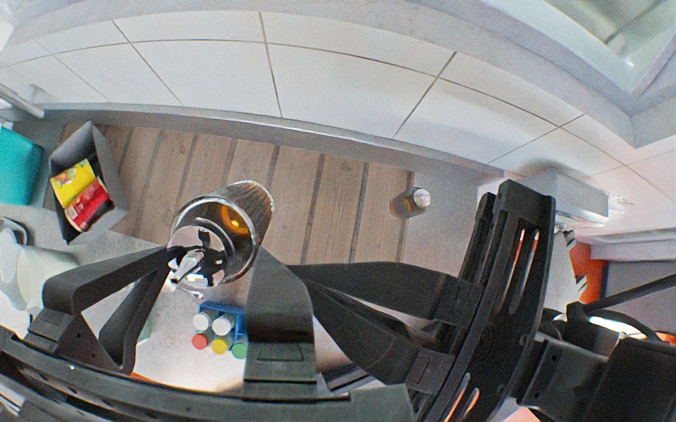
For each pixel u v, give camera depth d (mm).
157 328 501
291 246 540
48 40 217
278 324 71
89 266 86
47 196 506
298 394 58
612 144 265
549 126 297
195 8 218
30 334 51
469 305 102
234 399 58
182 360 497
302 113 441
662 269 954
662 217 411
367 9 229
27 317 1048
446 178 572
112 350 89
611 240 1334
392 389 61
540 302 83
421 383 98
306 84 350
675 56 125
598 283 1544
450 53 235
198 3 219
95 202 447
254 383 60
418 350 97
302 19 229
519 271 108
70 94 402
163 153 544
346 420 53
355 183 564
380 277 107
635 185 338
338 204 556
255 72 334
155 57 300
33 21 207
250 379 60
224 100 425
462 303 101
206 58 306
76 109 445
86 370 53
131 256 108
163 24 235
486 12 214
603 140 268
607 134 252
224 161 551
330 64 298
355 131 477
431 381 97
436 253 561
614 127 244
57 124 532
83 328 68
